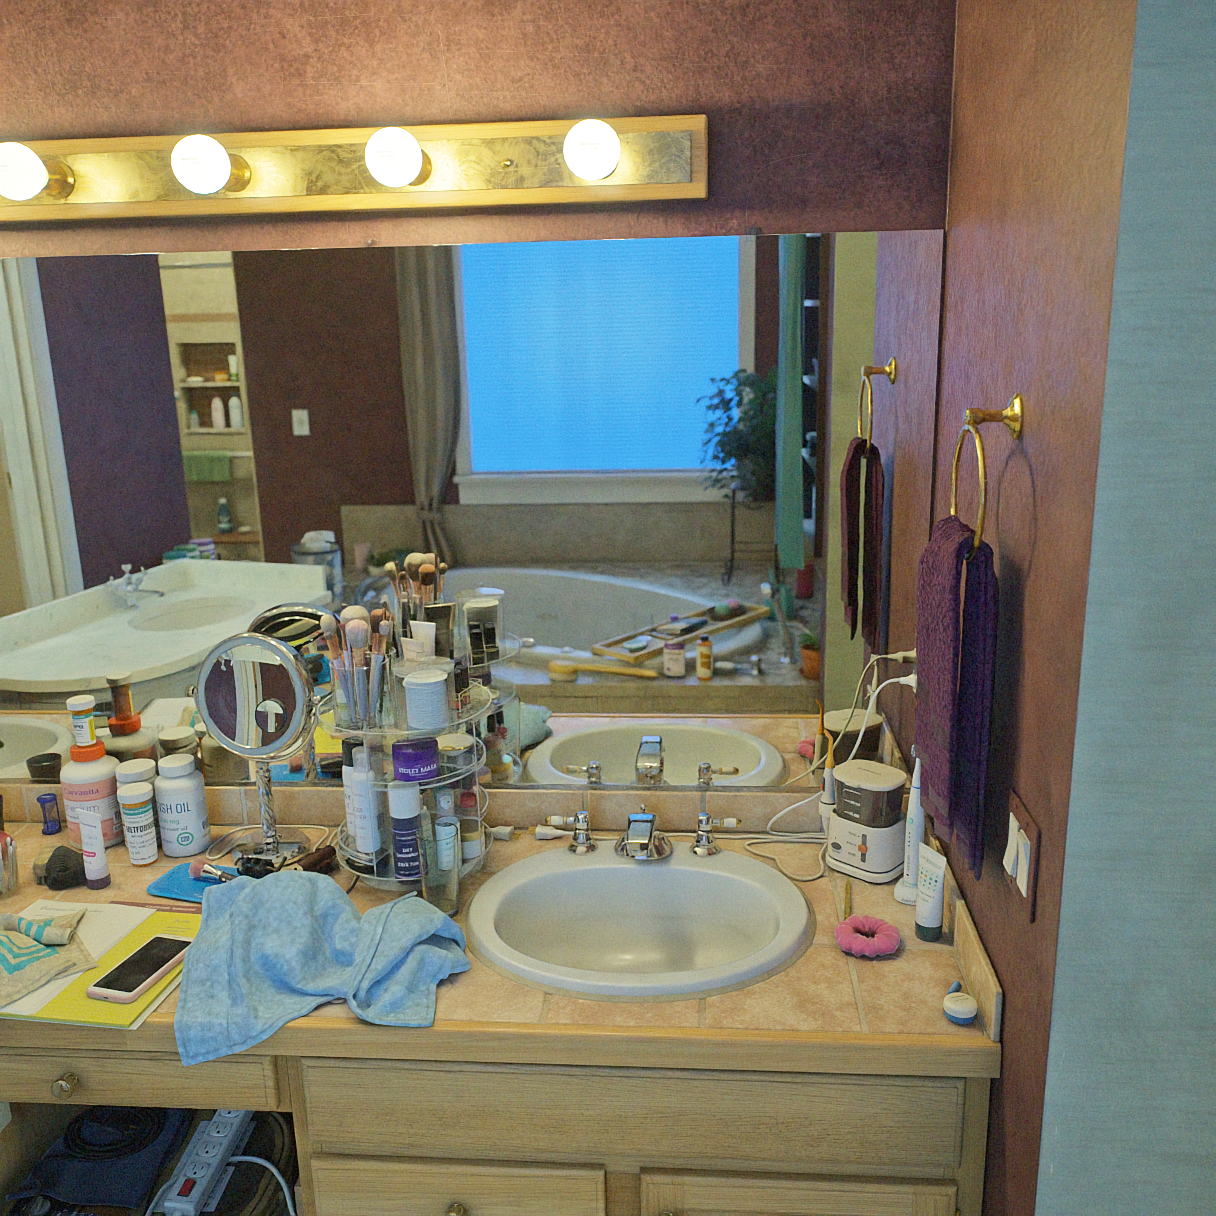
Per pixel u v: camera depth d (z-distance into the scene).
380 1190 1.566
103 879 1.862
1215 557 1.078
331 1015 1.513
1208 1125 1.233
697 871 1.845
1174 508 1.070
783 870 1.856
